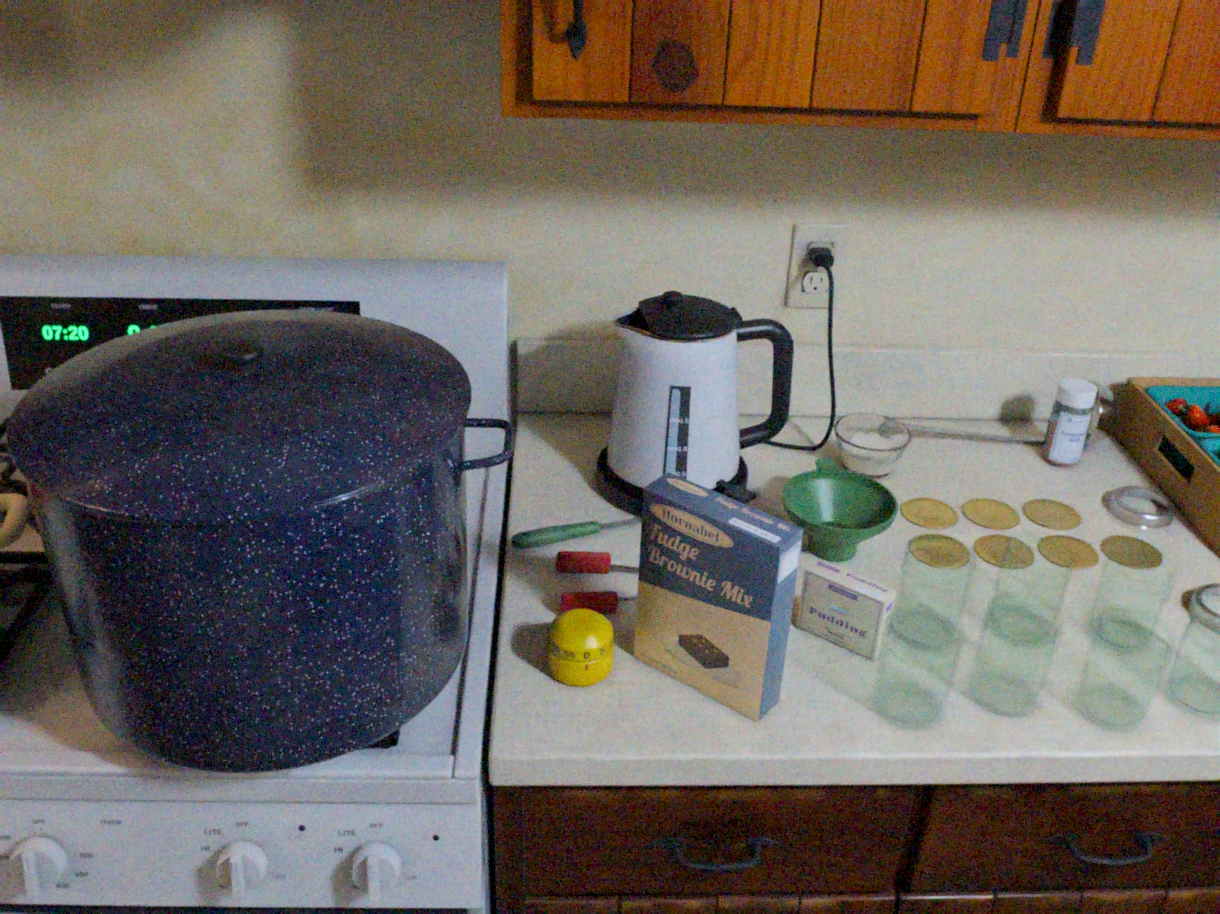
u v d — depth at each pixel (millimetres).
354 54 1303
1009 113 1056
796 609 1167
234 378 898
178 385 889
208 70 1305
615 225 1415
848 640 1106
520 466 1396
